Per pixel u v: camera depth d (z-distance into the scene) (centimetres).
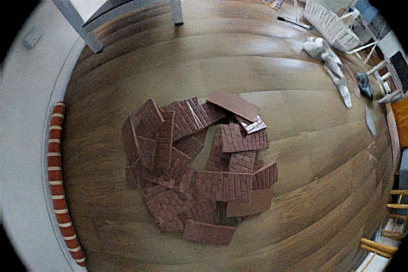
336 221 32.4
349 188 34.8
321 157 37.6
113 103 41.2
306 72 44.3
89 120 40.3
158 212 31.0
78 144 38.6
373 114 42.6
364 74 40.3
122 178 36.7
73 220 32.5
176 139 34.6
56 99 37.6
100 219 33.8
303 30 52.7
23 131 16.0
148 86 42.1
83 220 33.0
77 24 21.3
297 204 35.0
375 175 34.5
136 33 49.1
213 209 33.4
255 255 32.1
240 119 34.5
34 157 22.9
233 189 30.0
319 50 41.6
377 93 48.7
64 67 38.6
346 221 31.6
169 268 31.1
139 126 34.8
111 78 43.5
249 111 35.7
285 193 35.8
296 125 39.6
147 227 34.0
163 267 31.1
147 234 33.6
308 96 41.9
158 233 33.8
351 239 28.4
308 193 35.5
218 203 34.3
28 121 19.0
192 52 44.8
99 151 38.1
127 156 35.3
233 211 31.5
